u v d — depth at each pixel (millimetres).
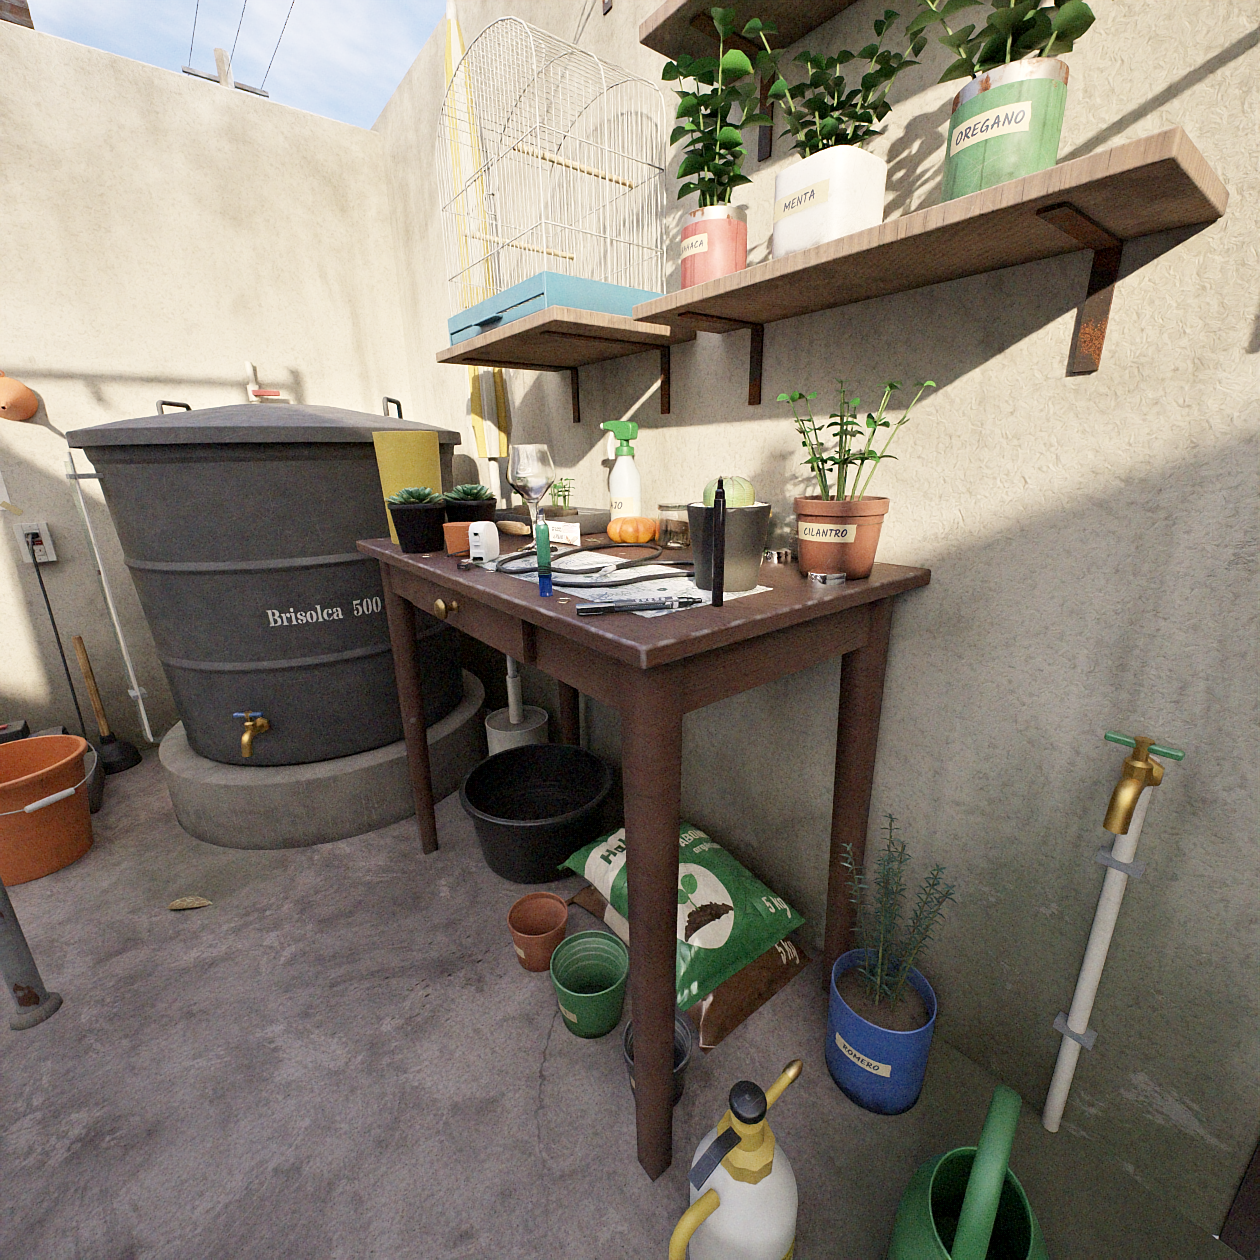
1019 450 741
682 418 1193
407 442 1124
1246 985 668
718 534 637
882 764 984
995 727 829
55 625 1769
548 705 1921
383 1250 743
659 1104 774
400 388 2321
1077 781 762
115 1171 832
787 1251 651
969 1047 959
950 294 768
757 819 1248
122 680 1983
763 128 924
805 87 706
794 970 1129
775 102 906
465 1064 970
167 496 1292
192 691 1486
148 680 2026
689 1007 952
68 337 1731
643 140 1131
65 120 1636
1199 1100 725
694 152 878
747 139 956
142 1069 972
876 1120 877
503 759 1582
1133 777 649
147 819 1659
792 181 730
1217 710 642
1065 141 650
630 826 672
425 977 1134
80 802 1487
